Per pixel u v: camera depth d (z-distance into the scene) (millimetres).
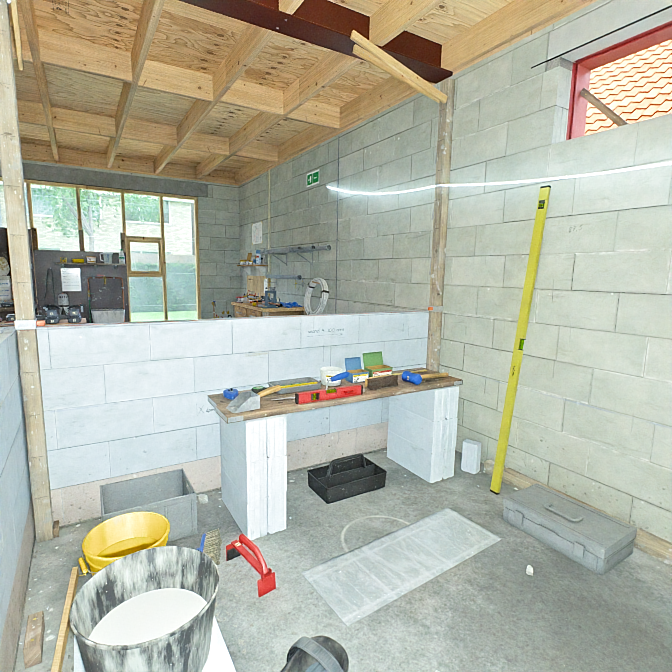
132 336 2169
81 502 2153
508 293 2653
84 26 2817
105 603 1348
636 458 2086
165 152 5420
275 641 1492
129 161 6101
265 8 2253
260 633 1524
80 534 2074
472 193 2846
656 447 2009
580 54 2271
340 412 2894
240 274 7032
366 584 1773
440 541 2067
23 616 1581
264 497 2056
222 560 1905
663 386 1970
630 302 2068
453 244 3016
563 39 2268
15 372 1817
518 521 2159
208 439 2447
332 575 1822
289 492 2502
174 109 4246
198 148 4972
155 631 1291
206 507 2329
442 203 2994
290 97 3656
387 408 3102
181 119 4524
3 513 1381
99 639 1260
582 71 2381
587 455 2292
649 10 1929
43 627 1496
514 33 2480
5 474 1456
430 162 3160
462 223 2935
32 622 1470
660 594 1745
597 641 1514
